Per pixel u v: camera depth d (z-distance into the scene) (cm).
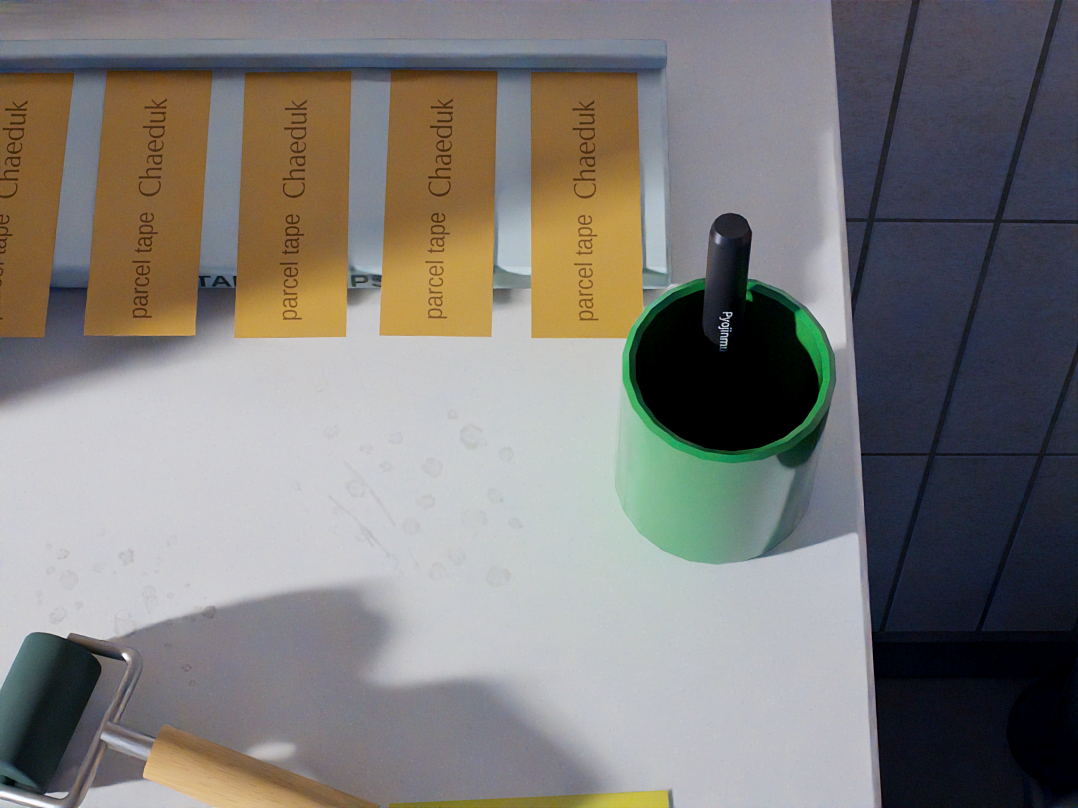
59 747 107.3
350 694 110.7
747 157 122.7
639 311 116.9
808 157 122.8
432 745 109.8
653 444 106.9
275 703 110.5
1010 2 135.9
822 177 122.3
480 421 116.5
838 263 120.3
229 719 110.1
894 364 166.9
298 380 117.2
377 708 110.5
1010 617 198.6
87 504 114.4
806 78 124.7
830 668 111.6
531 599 112.8
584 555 113.7
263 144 120.4
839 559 113.8
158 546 113.6
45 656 107.8
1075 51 139.5
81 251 117.9
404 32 125.5
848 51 139.5
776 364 112.7
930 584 193.7
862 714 110.7
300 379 117.3
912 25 137.7
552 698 110.8
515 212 119.1
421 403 116.8
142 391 116.9
